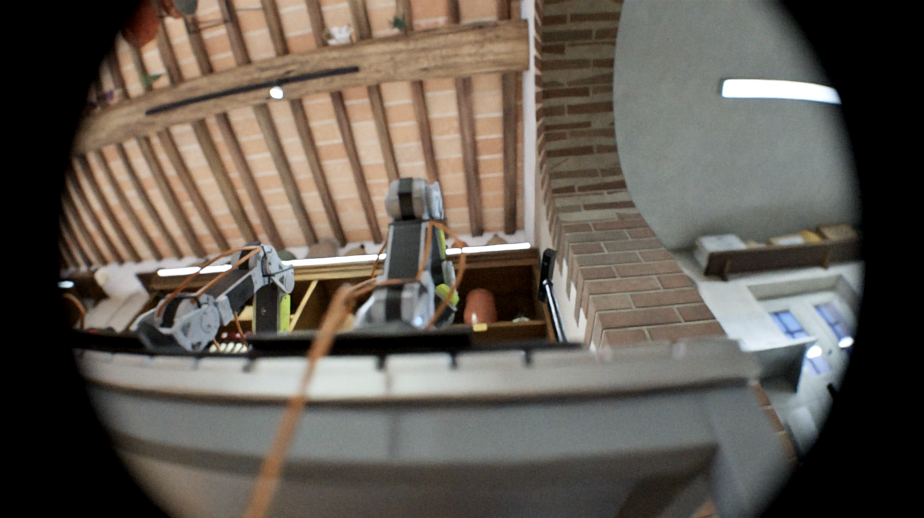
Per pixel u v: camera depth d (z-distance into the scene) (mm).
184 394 262
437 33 1921
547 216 1821
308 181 2832
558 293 1696
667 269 1193
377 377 260
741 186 2270
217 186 2866
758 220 2419
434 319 391
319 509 410
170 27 2129
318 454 223
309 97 2448
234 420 247
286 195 2907
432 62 1984
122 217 3061
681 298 1076
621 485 341
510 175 2688
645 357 251
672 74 1891
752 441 196
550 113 1720
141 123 2177
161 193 2828
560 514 394
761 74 1843
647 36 1786
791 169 2174
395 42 1949
